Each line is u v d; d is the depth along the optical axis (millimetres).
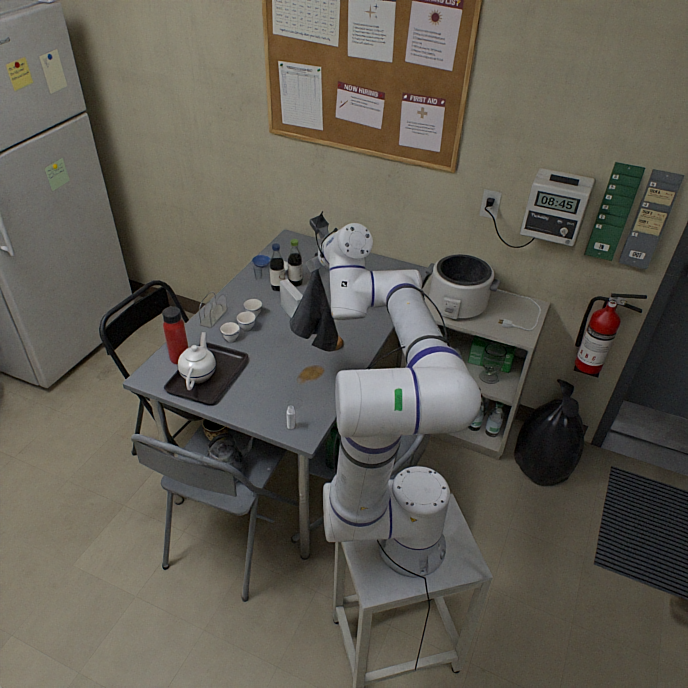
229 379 2257
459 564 1881
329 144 2687
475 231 2658
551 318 2756
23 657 2282
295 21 2443
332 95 2557
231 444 2258
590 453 3031
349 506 1592
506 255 2665
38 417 3124
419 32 2276
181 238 3428
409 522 1713
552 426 2746
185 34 2687
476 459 2984
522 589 2511
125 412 3158
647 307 2545
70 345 3263
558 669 2290
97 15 2814
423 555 1812
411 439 2467
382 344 2454
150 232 3502
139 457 2124
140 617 2396
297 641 2340
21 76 2557
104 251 3284
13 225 2734
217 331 2486
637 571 2575
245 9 2511
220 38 2630
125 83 2970
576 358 2731
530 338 2529
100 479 2856
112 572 2527
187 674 2249
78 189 3004
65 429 3070
